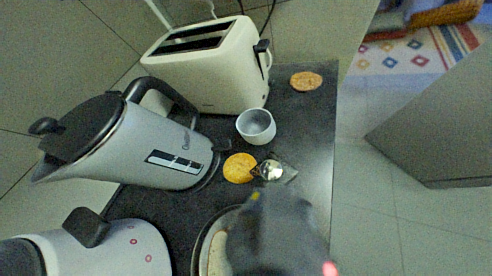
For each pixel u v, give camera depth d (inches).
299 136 12.04
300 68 16.23
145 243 8.59
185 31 11.98
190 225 10.80
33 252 5.68
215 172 11.75
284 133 12.57
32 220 10.21
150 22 15.33
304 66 16.22
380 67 50.85
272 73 17.13
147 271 7.55
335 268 26.20
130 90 7.93
